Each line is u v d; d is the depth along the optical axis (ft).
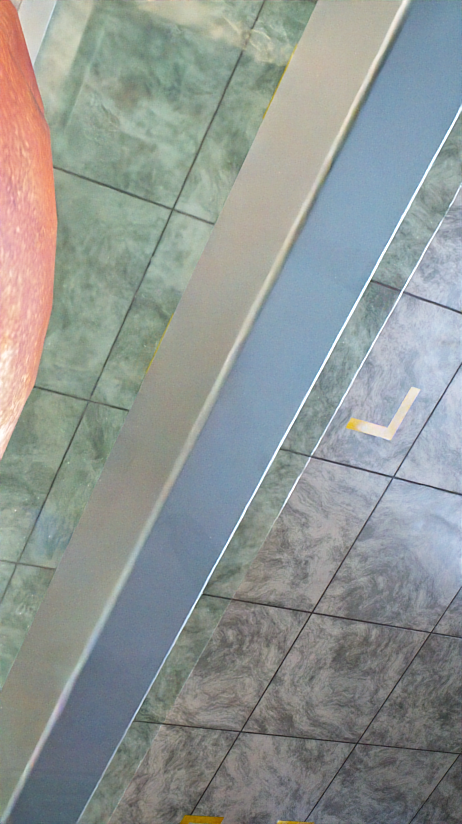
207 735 5.399
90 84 3.441
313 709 5.537
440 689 5.768
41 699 0.552
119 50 3.409
